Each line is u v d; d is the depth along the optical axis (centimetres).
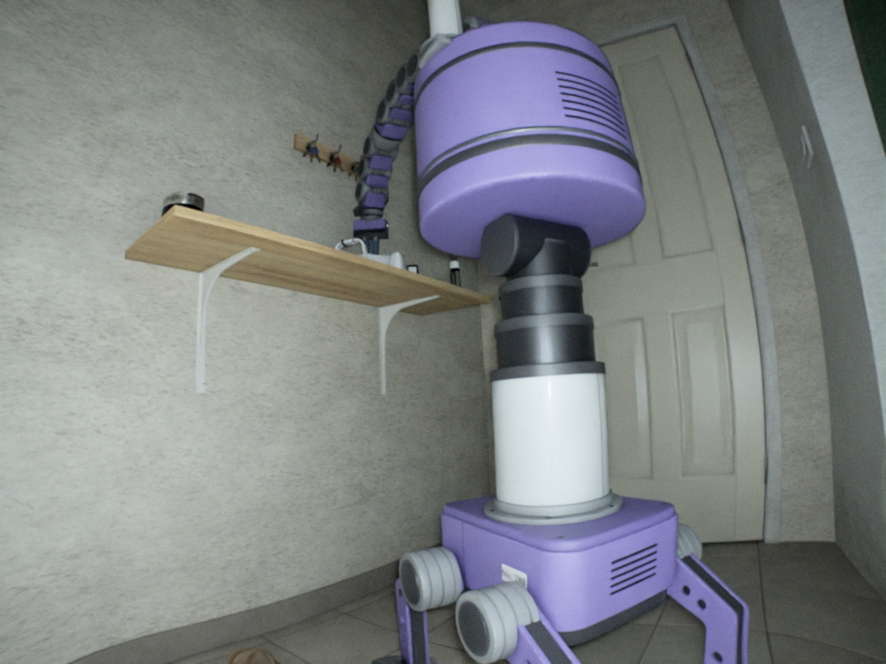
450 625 102.5
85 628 63.7
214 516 92.6
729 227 138.6
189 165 97.2
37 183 67.2
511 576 51.8
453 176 57.7
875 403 72.8
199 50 98.7
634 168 58.0
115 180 81.5
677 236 150.5
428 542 150.5
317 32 135.4
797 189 117.1
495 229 65.7
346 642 93.3
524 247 62.1
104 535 71.0
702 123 144.4
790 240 124.6
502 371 61.6
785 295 125.3
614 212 63.2
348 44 147.8
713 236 142.2
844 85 76.5
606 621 46.5
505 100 54.5
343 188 139.4
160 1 88.4
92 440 73.2
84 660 62.0
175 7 91.9
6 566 56.8
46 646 59.0
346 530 123.1
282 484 109.1
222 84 105.1
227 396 100.7
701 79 142.7
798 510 115.0
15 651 56.4
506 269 63.4
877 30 72.2
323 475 119.9
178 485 87.1
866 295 72.9
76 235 74.1
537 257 63.3
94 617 65.3
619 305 161.9
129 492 77.6
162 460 85.2
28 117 65.9
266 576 100.0
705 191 144.1
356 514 127.1
